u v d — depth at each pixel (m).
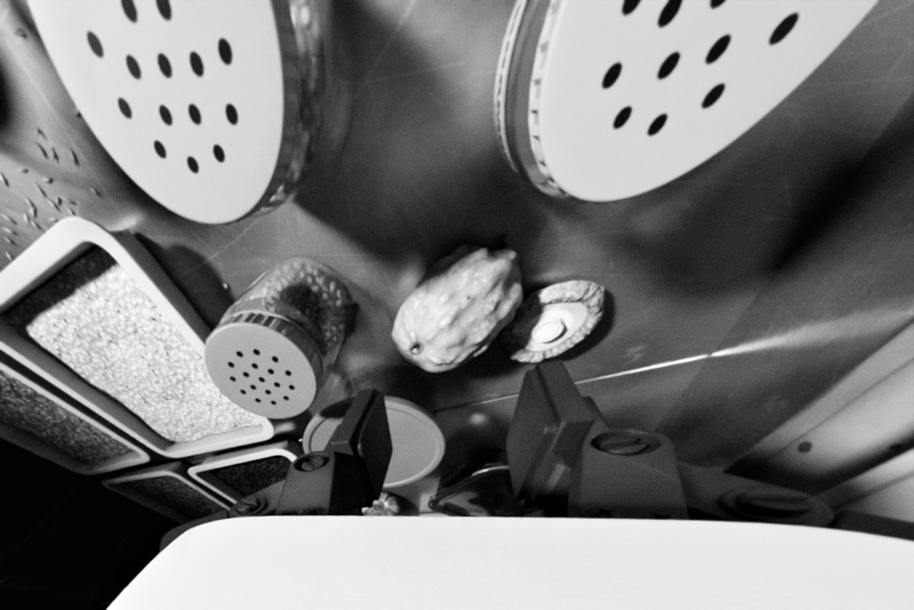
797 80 0.064
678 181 0.135
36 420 0.341
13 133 0.145
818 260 0.140
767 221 0.143
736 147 0.125
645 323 0.190
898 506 0.099
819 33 0.059
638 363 0.214
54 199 0.167
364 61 0.116
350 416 0.078
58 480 2.237
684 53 0.063
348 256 0.176
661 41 0.062
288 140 0.085
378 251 0.172
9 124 0.143
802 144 0.122
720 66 0.063
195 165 0.086
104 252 0.175
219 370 0.152
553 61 0.065
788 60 0.062
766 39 0.060
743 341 0.178
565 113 0.071
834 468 0.154
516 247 0.163
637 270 0.166
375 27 0.110
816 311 0.142
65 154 0.150
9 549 1.832
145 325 0.213
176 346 0.227
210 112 0.077
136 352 0.238
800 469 0.170
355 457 0.075
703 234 0.150
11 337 0.230
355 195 0.151
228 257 0.183
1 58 0.126
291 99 0.077
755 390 0.173
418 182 0.145
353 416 0.078
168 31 0.067
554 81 0.067
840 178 0.129
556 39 0.063
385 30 0.110
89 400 0.277
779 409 0.161
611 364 0.217
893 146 0.114
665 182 0.079
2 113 0.140
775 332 0.160
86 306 0.205
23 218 0.177
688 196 0.139
